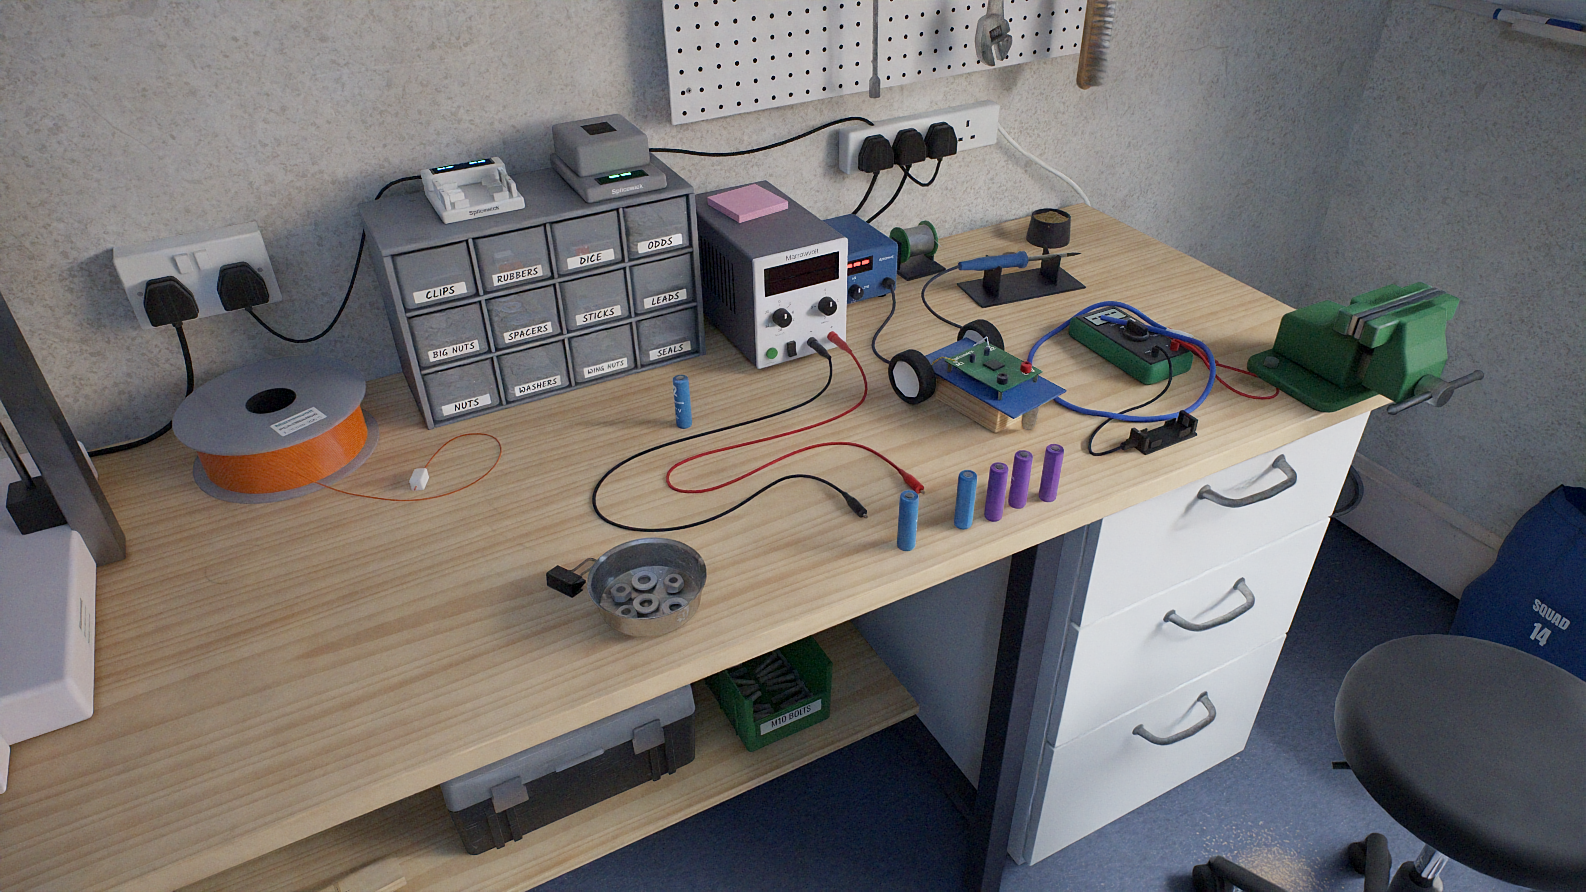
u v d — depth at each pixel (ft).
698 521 3.555
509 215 3.814
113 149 3.540
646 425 4.033
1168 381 4.083
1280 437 3.981
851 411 4.093
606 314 4.131
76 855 2.541
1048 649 4.433
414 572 3.361
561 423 4.051
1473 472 6.635
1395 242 6.657
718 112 4.381
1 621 2.931
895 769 5.867
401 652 3.076
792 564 3.372
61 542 3.208
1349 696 3.938
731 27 4.217
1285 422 4.002
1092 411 4.028
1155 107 5.764
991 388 3.930
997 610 4.719
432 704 2.914
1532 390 6.163
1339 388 4.109
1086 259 5.188
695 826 5.582
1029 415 3.881
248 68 3.606
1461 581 6.863
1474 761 3.664
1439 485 6.870
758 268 4.042
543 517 3.582
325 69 3.721
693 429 4.007
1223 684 5.157
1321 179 6.811
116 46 3.398
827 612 3.214
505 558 3.411
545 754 4.609
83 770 2.745
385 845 4.815
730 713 5.299
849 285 4.703
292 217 3.924
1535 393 6.152
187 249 3.692
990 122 5.141
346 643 3.108
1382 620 6.771
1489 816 3.484
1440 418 6.726
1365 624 6.743
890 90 4.890
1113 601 4.216
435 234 3.683
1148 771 5.269
